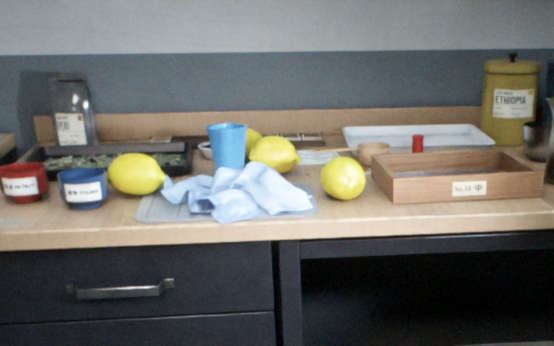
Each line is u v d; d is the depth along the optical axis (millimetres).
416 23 1858
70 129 1730
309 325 2151
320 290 2112
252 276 1328
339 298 2129
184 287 1321
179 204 1359
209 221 1279
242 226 1274
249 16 1804
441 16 1858
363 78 1895
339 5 1819
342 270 2096
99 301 1312
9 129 1840
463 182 1373
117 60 1807
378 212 1326
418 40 1874
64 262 1276
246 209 1311
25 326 1313
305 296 2113
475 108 1944
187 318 1345
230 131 1456
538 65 1761
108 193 1354
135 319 1333
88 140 1741
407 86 1916
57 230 1239
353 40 1855
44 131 1836
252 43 1829
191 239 1272
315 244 1323
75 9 1752
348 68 1880
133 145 1706
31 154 1608
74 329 1327
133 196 1417
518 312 2218
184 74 1839
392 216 1305
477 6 1859
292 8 1809
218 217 1285
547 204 1371
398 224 1307
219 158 1486
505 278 2168
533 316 2229
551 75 1790
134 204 1369
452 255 2119
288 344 1390
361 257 2087
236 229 1275
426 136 1899
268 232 1284
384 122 1930
